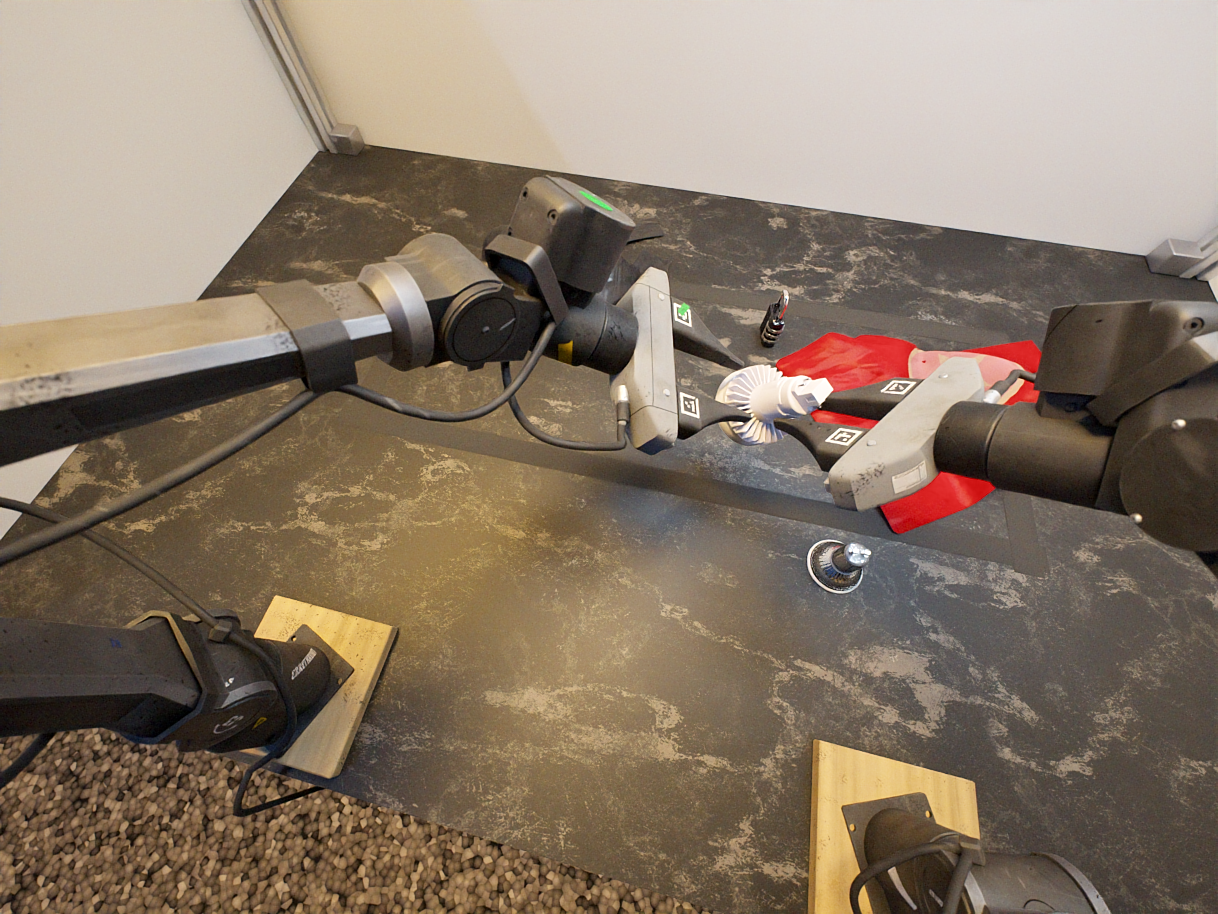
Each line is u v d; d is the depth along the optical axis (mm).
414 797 450
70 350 167
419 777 457
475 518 573
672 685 490
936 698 482
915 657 499
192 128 679
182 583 542
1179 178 659
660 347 368
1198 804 441
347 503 583
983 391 338
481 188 849
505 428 628
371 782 455
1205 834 431
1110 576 535
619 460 605
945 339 687
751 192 817
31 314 552
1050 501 575
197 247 720
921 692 485
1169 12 530
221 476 601
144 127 622
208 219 728
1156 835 431
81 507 584
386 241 791
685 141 770
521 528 567
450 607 527
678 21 639
